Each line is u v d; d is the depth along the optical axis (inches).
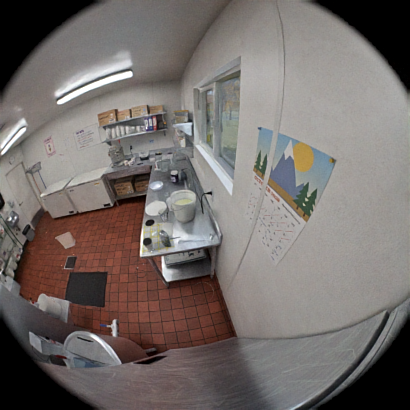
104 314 46.48
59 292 46.36
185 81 64.56
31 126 39.16
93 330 37.00
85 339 14.65
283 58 7.59
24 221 66.14
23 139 48.47
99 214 107.82
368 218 5.31
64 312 28.03
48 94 21.11
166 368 10.84
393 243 2.89
